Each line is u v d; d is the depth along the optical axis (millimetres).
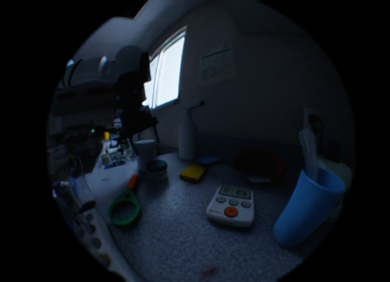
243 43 236
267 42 162
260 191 159
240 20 112
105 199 95
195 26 337
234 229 85
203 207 133
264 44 178
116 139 558
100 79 99
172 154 431
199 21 296
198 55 405
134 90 149
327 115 99
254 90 292
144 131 1018
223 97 381
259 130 314
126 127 172
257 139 307
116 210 86
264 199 133
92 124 2068
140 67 155
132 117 179
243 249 52
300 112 193
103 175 168
